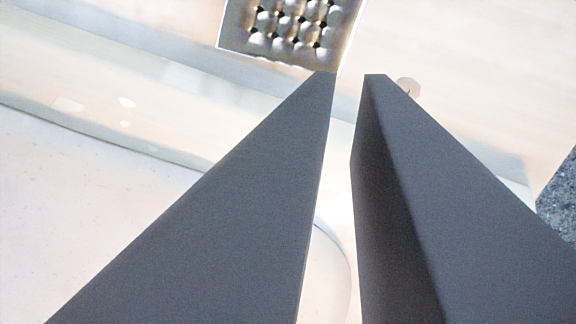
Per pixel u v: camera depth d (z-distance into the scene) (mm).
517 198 50
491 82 231
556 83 229
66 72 229
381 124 57
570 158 1324
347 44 215
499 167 250
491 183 52
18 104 238
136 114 236
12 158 240
